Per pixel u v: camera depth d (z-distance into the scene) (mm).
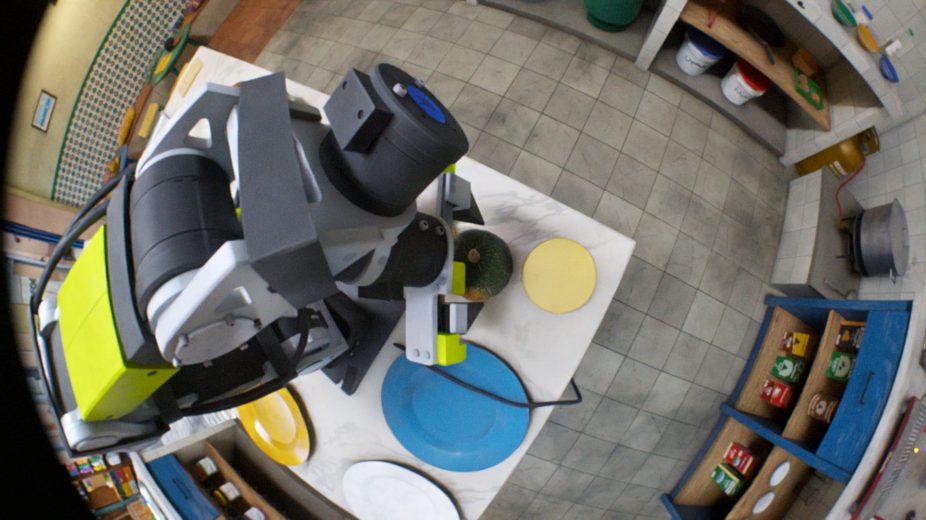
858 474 219
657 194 1253
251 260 54
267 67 1420
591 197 1252
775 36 932
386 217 125
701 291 1189
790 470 595
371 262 147
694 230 1226
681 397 1103
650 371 1130
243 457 896
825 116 879
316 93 425
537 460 1068
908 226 588
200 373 117
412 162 109
